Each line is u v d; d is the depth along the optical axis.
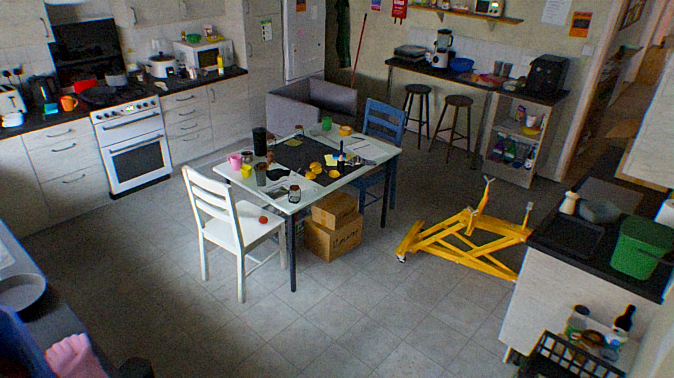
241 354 2.723
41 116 3.471
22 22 3.280
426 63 4.861
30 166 3.424
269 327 2.902
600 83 4.374
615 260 2.070
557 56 4.028
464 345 2.810
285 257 3.318
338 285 3.239
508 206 4.160
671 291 1.826
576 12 3.905
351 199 3.446
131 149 3.969
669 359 1.105
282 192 2.888
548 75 3.926
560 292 2.269
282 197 2.838
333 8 5.710
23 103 3.466
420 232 3.742
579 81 4.094
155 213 3.962
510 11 4.271
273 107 4.567
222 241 2.936
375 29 5.394
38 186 3.521
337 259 3.481
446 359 2.720
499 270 3.249
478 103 4.846
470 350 2.779
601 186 2.726
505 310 3.066
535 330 2.461
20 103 3.440
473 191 4.374
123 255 3.477
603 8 3.764
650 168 1.789
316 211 3.367
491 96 4.310
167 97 4.051
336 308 3.051
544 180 4.581
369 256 3.519
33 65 3.704
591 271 2.103
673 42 9.722
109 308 3.017
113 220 3.862
